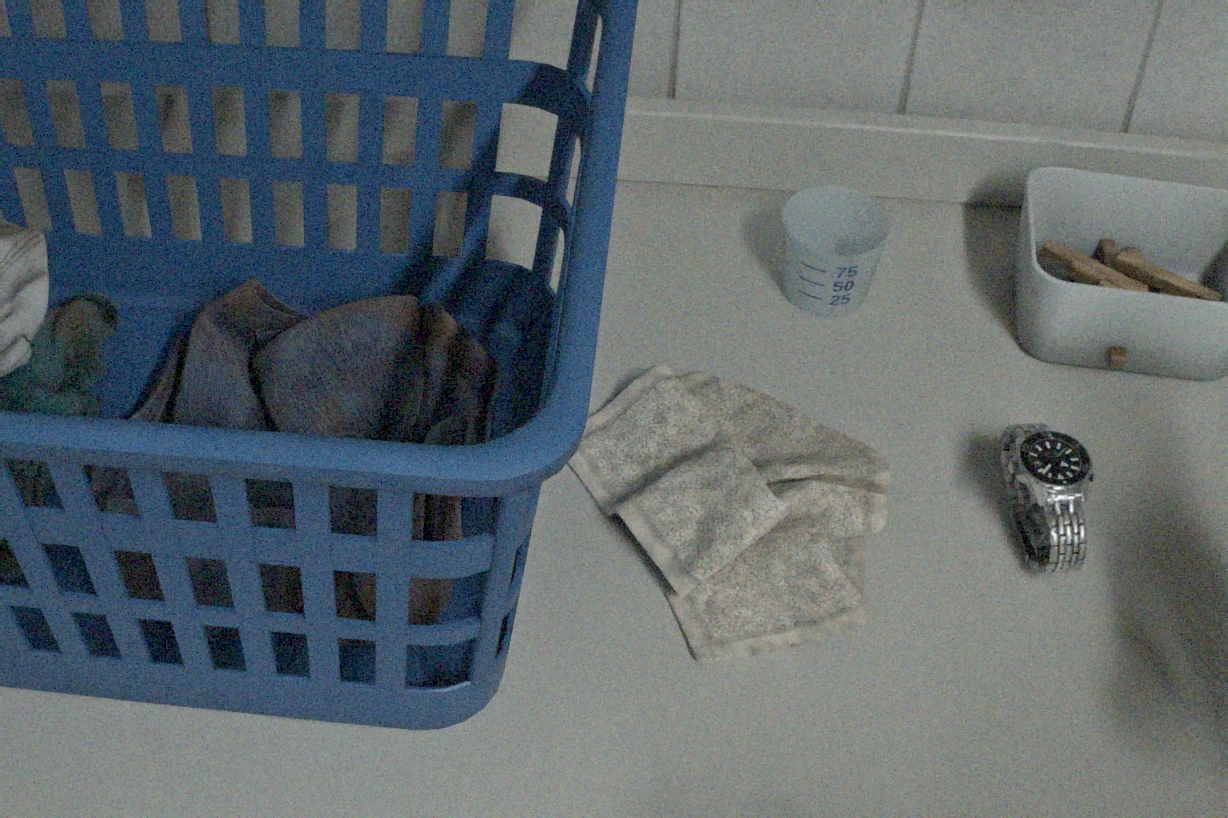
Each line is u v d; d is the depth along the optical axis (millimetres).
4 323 896
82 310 1023
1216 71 1091
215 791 870
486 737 892
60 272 1078
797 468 949
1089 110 1127
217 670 857
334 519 926
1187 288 1055
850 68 1119
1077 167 1121
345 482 676
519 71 948
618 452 1006
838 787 874
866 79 1125
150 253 1061
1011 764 882
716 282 1103
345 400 945
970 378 1053
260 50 953
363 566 753
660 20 1102
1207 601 948
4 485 726
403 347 984
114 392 1036
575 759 884
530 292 1044
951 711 903
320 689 860
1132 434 1026
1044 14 1071
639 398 1016
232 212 1143
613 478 995
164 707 901
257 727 894
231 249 1053
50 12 1124
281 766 880
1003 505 991
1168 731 894
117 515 743
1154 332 1020
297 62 957
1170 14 1061
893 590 952
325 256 1050
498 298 1059
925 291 1101
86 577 949
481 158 991
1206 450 1019
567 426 679
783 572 920
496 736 893
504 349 1059
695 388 1030
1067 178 1070
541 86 950
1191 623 938
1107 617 941
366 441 672
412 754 885
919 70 1115
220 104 1133
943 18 1082
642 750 888
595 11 903
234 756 883
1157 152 1105
